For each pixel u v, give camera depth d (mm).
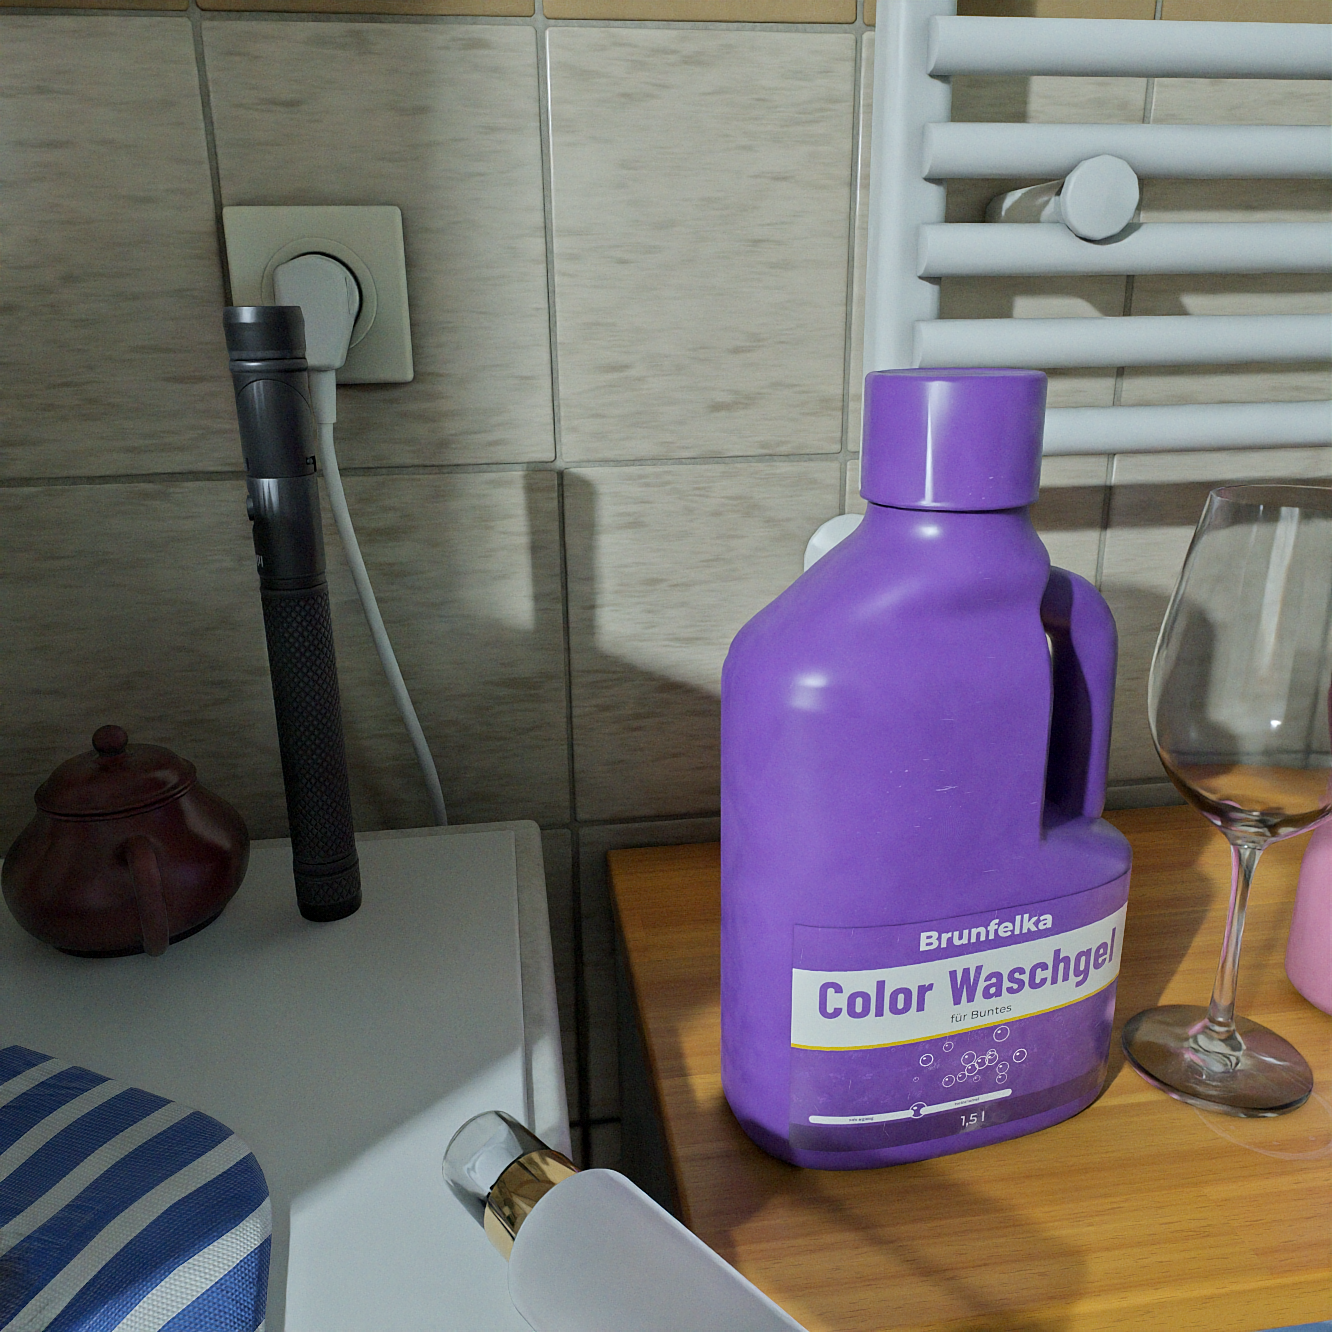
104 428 542
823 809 353
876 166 495
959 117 557
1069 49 467
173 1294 282
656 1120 450
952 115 556
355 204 529
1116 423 518
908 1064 383
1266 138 490
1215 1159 402
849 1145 390
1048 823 385
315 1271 299
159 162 512
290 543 423
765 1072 391
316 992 422
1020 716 355
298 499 421
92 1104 352
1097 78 561
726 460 591
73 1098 354
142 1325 273
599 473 583
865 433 366
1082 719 403
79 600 564
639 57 528
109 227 517
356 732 604
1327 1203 382
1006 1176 396
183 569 567
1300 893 489
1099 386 608
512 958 442
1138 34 469
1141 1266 358
